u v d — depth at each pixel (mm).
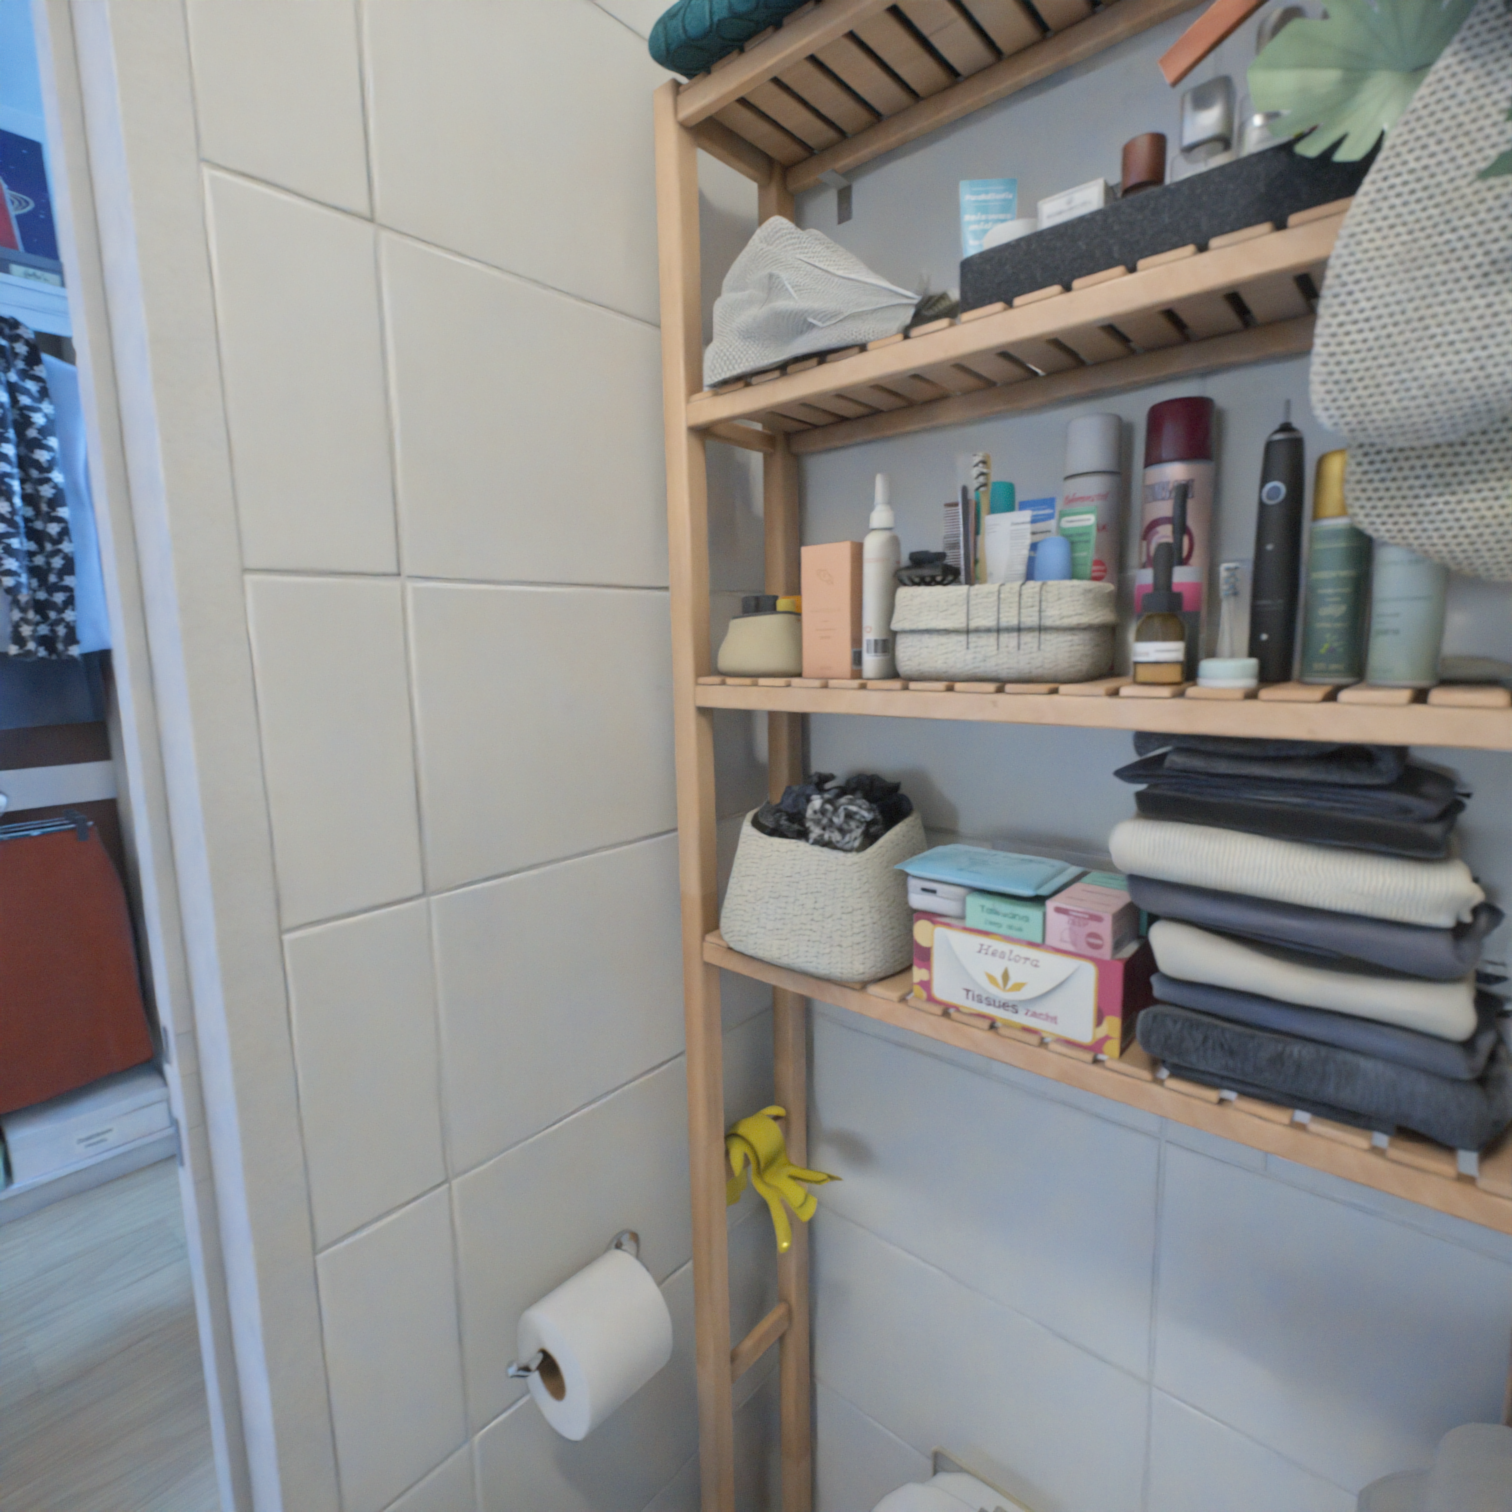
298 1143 592
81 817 2000
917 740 844
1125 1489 789
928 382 708
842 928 691
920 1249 918
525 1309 756
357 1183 627
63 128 513
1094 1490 811
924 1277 919
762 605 758
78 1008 2037
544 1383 725
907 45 659
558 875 748
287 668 563
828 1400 1041
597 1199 813
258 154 527
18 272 1815
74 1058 2036
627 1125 837
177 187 497
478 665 672
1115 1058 564
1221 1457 726
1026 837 778
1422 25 385
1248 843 495
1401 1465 636
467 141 632
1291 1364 679
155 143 487
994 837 802
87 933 2034
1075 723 549
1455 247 364
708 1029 837
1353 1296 644
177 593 512
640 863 824
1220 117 483
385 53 582
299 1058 588
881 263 808
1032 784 768
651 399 790
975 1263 872
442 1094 678
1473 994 479
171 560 509
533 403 693
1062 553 583
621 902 808
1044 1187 809
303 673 571
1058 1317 815
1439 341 369
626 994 822
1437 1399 616
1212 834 509
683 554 770
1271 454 525
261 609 548
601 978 796
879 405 766
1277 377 607
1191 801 522
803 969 710
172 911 588
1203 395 642
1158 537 615
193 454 513
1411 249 377
